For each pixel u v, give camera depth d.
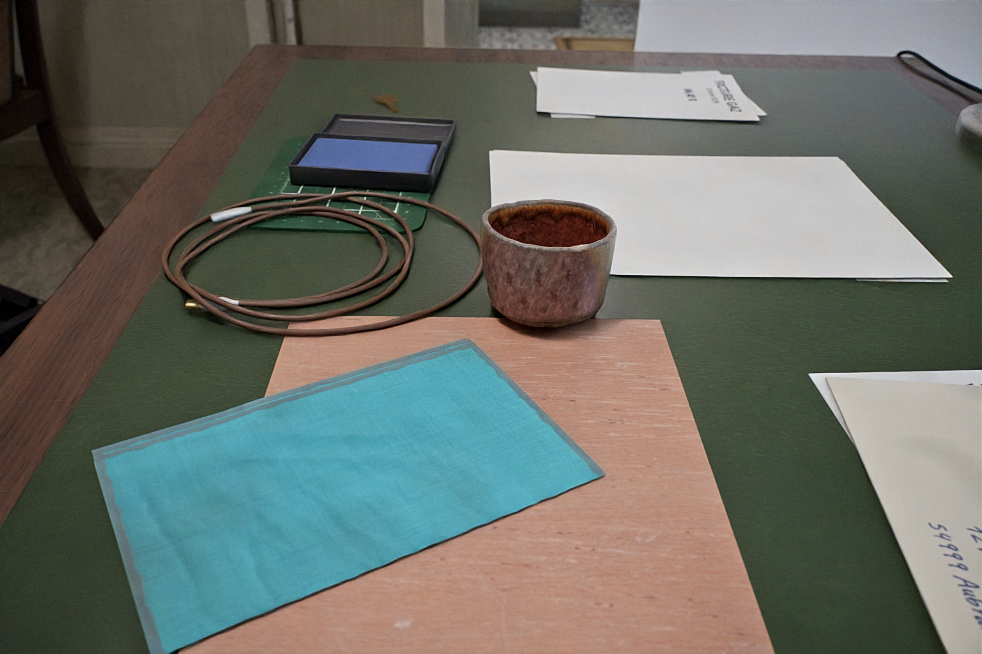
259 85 0.878
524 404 0.434
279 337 0.486
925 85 0.931
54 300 0.515
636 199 0.654
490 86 0.890
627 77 0.924
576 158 0.722
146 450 0.399
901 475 0.397
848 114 0.840
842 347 0.490
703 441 0.417
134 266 0.553
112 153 2.634
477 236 0.590
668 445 0.413
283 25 2.457
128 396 0.437
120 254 0.566
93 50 2.487
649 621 0.326
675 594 0.337
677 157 0.730
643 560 0.351
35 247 2.204
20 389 0.441
